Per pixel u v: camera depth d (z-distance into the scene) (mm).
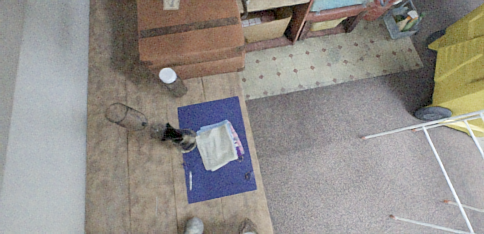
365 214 1334
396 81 1608
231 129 628
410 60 1659
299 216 1330
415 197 1364
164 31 562
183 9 585
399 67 1640
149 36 557
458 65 1269
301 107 1545
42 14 560
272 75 1619
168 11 583
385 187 1382
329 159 1435
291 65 1644
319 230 1307
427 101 1560
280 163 1427
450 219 1326
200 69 634
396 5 1822
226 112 653
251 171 600
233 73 695
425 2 1832
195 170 601
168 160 611
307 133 1488
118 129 638
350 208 1344
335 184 1387
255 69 1634
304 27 1545
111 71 696
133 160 611
